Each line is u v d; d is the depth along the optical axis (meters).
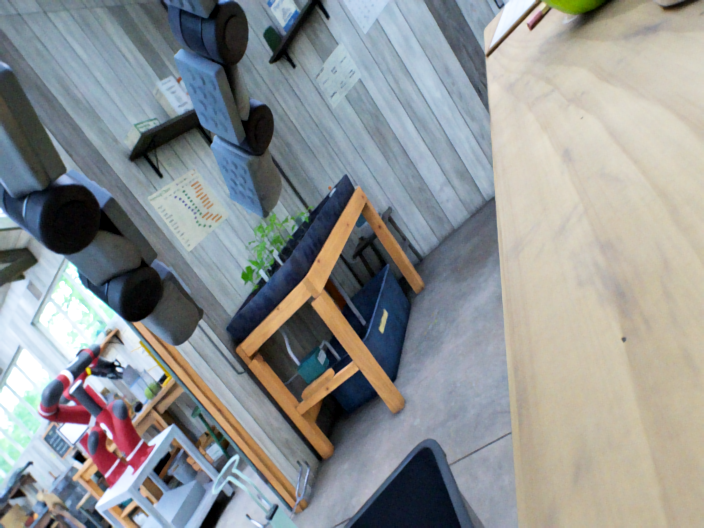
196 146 2.605
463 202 2.949
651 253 0.089
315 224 2.109
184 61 0.116
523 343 0.102
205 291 2.202
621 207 0.107
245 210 2.711
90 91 2.162
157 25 2.796
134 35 2.586
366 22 2.653
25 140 0.078
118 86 2.320
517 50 0.353
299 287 1.903
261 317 2.041
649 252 0.090
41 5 2.148
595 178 0.126
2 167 0.080
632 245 0.095
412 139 2.866
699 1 0.148
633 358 0.076
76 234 0.090
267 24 2.806
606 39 0.198
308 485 2.197
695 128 0.104
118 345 4.460
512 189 0.169
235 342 2.215
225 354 2.135
